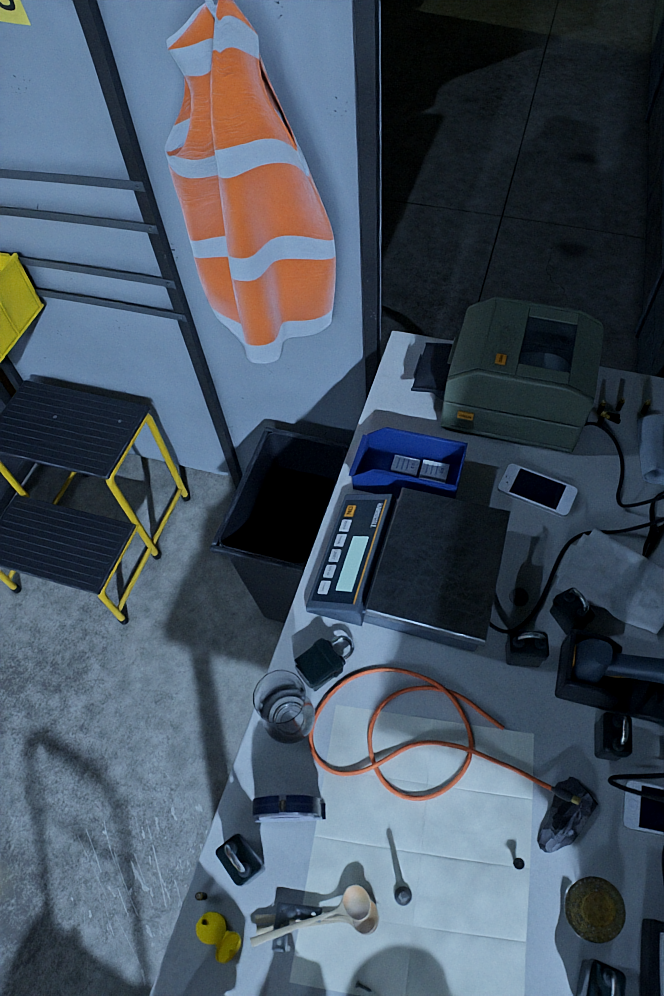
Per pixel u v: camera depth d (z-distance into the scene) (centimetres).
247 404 187.3
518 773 95.0
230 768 182.1
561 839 89.1
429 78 390.1
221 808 94.5
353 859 90.2
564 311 121.8
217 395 187.9
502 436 126.7
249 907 87.4
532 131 352.7
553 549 115.0
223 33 95.5
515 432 124.5
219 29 94.9
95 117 122.5
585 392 112.8
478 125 357.5
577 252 295.0
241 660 198.7
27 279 163.4
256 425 194.9
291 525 216.7
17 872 168.6
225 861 85.3
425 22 437.5
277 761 97.8
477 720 99.8
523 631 100.8
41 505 202.3
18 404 192.1
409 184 328.4
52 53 113.3
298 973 82.8
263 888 88.6
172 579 214.4
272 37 101.3
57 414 189.5
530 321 126.1
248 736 99.9
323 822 93.0
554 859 89.0
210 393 183.7
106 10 104.3
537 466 124.6
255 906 87.4
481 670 103.9
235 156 110.8
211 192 122.4
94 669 199.0
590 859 88.7
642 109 364.7
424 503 110.4
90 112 121.8
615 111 363.7
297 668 101.6
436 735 98.9
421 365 131.9
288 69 105.2
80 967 156.6
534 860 89.1
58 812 176.9
